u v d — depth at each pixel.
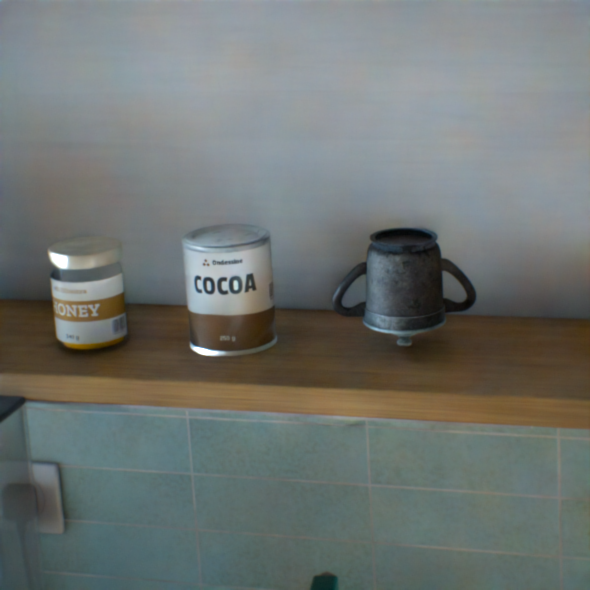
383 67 1.718
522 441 1.782
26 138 1.854
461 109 1.707
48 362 1.693
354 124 1.744
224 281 1.657
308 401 1.587
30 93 1.837
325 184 1.771
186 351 1.701
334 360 1.649
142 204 1.837
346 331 1.732
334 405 1.580
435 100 1.712
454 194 1.735
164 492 1.923
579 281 1.724
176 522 1.929
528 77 1.679
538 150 1.697
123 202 1.843
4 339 1.772
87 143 1.835
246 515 1.901
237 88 1.768
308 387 1.584
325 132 1.755
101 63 1.803
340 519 1.869
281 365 1.644
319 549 1.887
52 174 1.857
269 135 1.773
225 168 1.798
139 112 1.807
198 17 1.758
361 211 1.768
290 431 1.856
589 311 1.730
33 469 1.952
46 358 1.705
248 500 1.895
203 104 1.784
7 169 1.871
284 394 1.592
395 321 1.633
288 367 1.637
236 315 1.667
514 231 1.728
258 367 1.642
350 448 1.841
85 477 1.946
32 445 1.954
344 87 1.735
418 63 1.706
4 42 1.828
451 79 1.702
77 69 1.813
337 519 1.870
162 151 1.813
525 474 1.792
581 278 1.722
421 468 1.824
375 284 1.637
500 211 1.726
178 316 1.812
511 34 1.672
